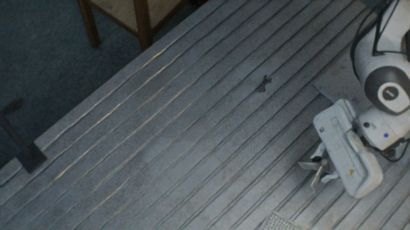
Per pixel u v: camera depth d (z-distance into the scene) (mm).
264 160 1333
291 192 1303
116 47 2529
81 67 2480
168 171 1330
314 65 1452
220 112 1388
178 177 1311
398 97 946
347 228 1260
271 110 1392
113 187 1297
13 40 2543
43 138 1349
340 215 1274
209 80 1427
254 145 1350
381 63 944
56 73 2465
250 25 1505
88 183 1300
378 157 1339
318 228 1260
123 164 1332
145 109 1388
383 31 931
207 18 1527
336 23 1514
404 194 1297
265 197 1304
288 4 1554
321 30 1515
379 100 953
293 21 1514
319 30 1503
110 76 2462
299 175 1317
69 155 1331
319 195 1295
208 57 1458
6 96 2411
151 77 1429
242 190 1299
